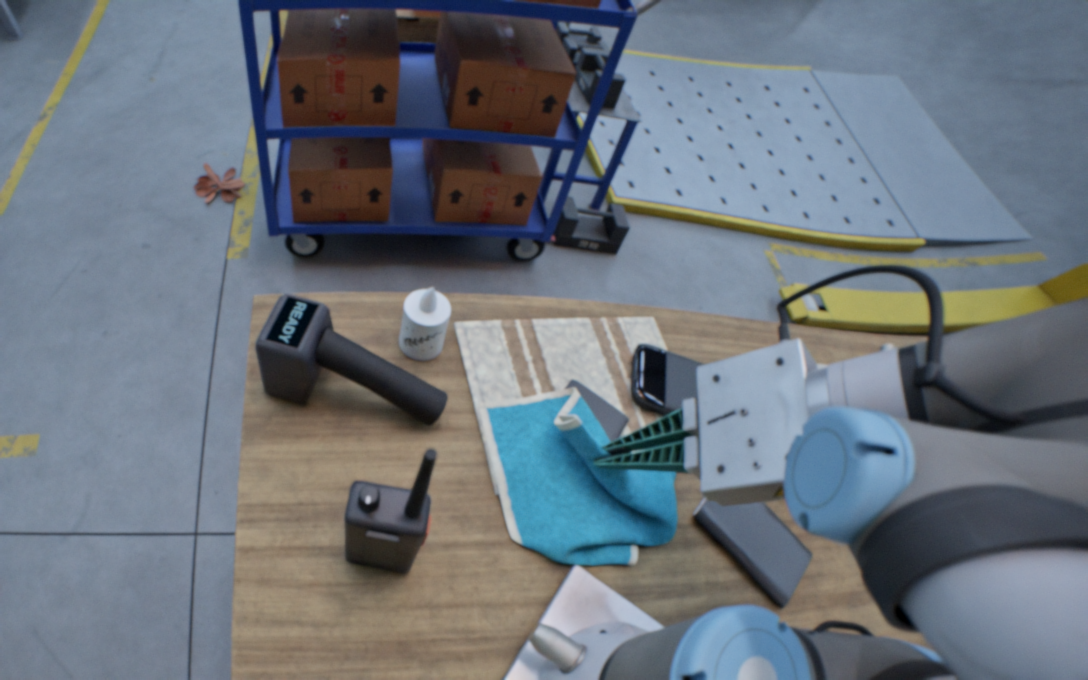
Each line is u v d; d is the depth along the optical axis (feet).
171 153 6.289
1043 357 0.720
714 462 1.199
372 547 1.359
